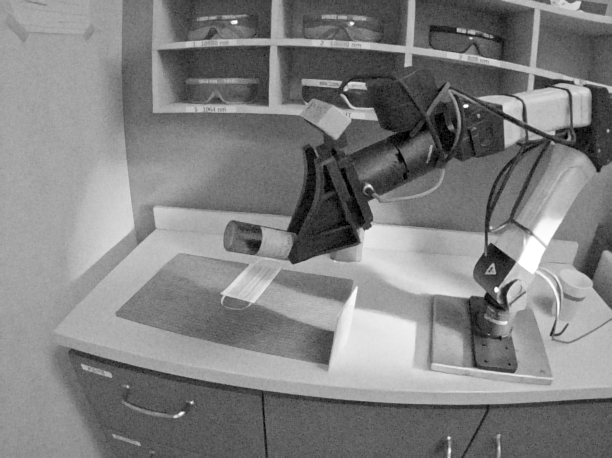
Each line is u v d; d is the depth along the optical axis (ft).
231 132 2.874
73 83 2.175
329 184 1.304
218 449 2.126
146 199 3.184
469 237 2.895
